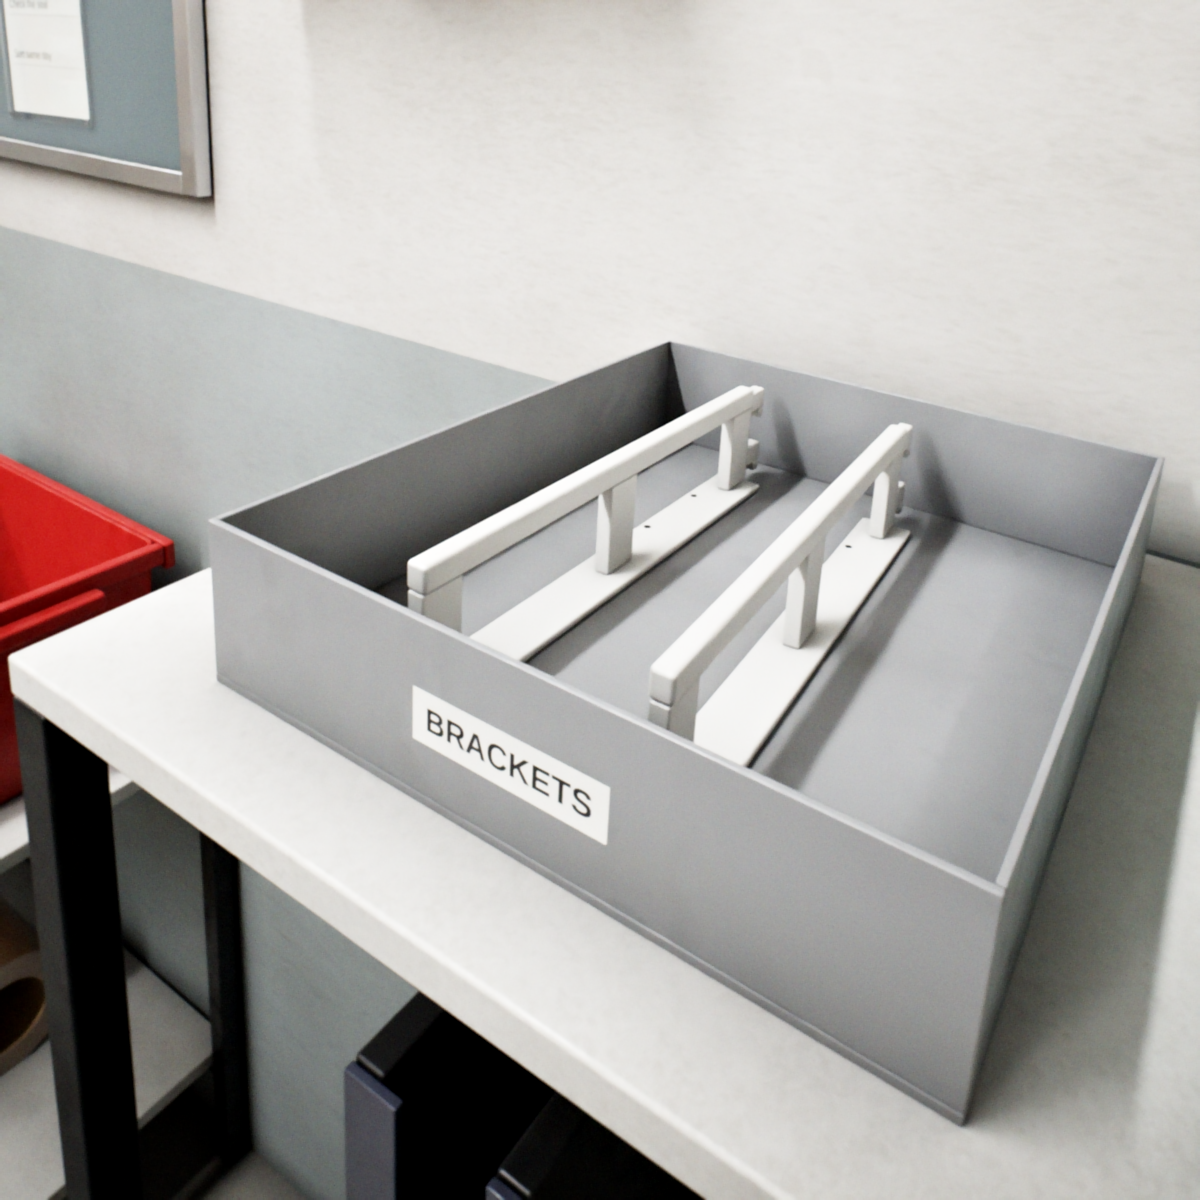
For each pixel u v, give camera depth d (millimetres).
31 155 1105
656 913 293
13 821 967
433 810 342
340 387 921
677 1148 248
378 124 836
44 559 1191
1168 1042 276
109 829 436
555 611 451
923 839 338
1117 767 385
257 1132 1261
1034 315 579
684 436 524
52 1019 450
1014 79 563
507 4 743
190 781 348
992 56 567
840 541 544
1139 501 522
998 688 423
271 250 941
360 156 855
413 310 853
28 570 1215
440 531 498
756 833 268
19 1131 1128
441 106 795
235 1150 1255
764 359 679
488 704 317
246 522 396
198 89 939
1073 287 565
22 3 1070
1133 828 355
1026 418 592
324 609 354
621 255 728
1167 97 524
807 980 268
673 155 690
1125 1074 267
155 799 1252
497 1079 505
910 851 244
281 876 325
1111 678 443
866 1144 245
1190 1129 254
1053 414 583
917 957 248
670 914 290
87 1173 461
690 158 683
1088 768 384
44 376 1214
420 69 801
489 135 774
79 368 1166
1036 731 397
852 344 643
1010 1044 273
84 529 1133
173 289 1037
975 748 385
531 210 765
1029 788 365
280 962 1159
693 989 283
